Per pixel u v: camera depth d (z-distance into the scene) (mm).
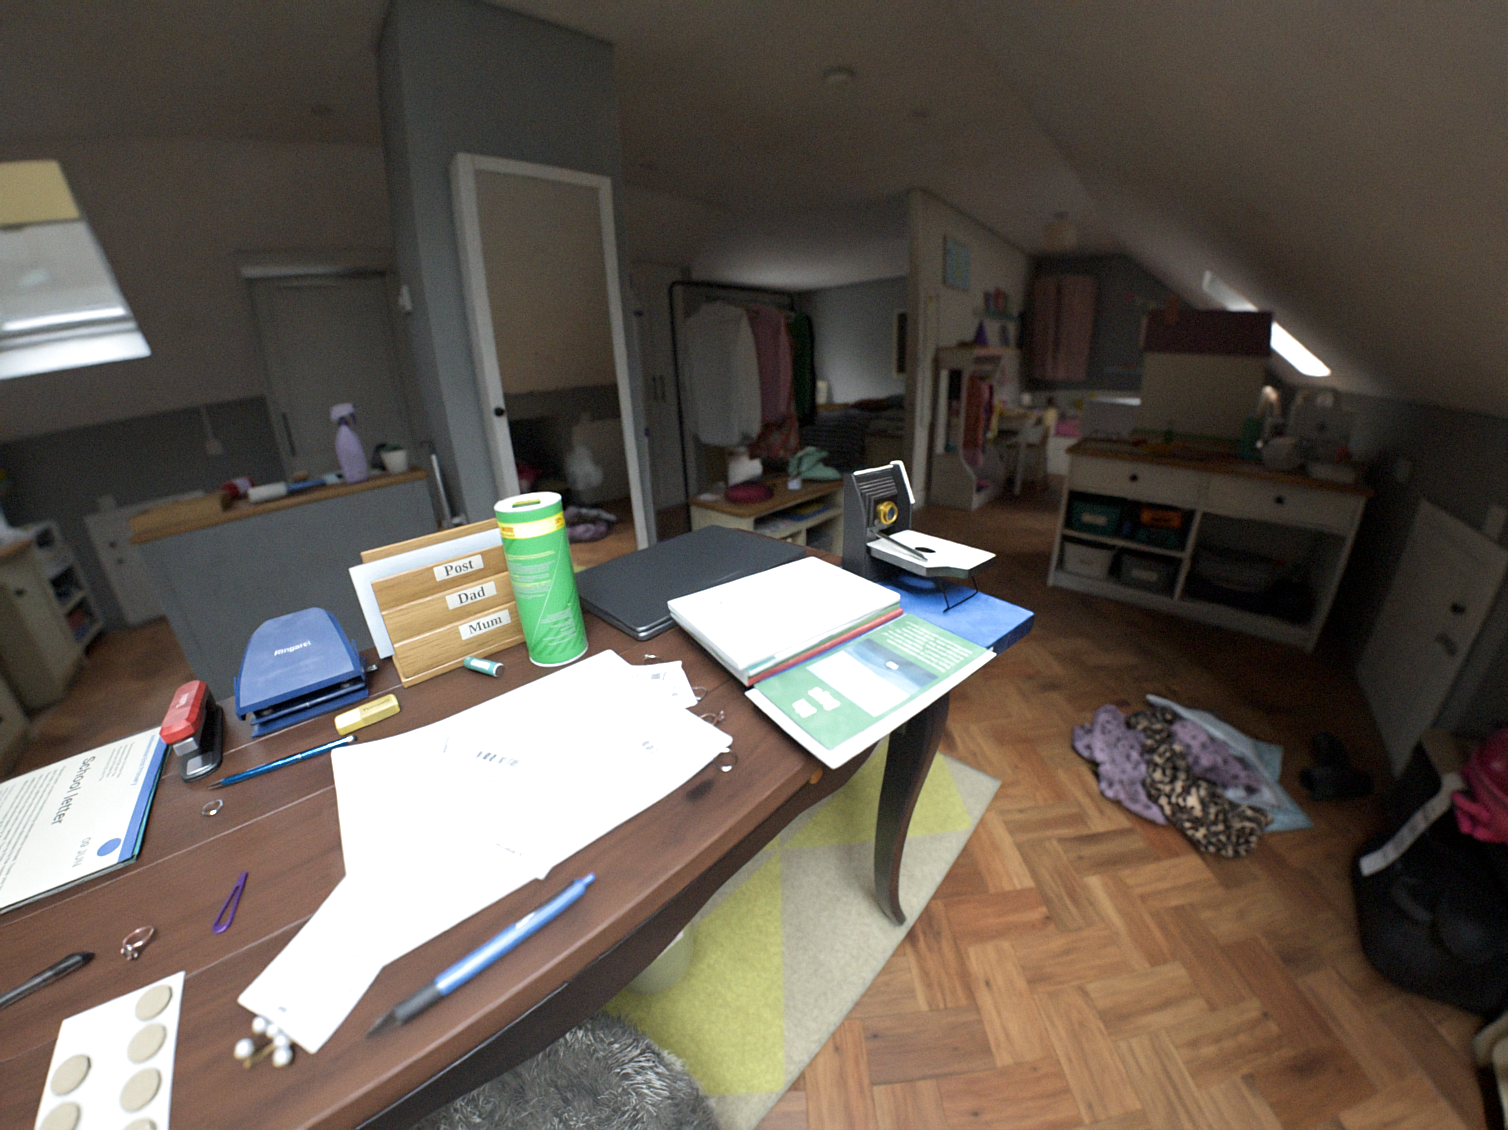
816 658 455
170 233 1579
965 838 1103
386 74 1170
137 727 1457
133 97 1020
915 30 1385
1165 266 3297
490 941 227
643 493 1970
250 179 1624
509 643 543
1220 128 892
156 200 1436
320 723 410
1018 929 876
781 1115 616
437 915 244
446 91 1140
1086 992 732
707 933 929
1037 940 847
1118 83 1057
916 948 871
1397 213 616
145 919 208
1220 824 961
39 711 1466
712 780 353
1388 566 1366
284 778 340
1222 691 1481
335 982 201
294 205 1842
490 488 1533
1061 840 1063
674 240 3409
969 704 1593
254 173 1614
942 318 3534
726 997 803
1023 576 2525
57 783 285
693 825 314
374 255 2295
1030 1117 564
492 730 404
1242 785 1023
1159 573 2026
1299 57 495
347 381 2394
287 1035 167
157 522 1012
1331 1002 574
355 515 1382
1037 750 1359
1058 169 2504
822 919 946
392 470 1474
